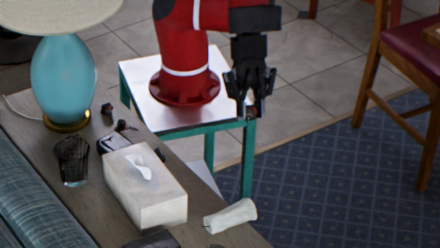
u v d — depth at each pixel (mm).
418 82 3130
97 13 2137
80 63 2315
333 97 3768
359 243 3153
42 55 2317
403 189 3329
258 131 3651
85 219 2201
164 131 2550
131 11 4411
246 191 2758
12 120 2519
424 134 3544
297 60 3985
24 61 4145
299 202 3329
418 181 3287
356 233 3189
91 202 2243
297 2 4332
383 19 3233
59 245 2024
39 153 2402
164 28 2469
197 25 2379
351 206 3289
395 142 3525
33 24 2129
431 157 3199
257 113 1961
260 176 3453
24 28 2143
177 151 3606
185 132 2567
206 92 2624
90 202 2244
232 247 2087
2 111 2554
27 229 2077
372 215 3246
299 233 3214
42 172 2344
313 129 3623
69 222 2092
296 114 3708
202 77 2605
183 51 2532
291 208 3310
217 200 2207
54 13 2106
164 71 2618
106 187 2279
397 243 3136
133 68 2781
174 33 2474
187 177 2278
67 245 2024
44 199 2150
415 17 4146
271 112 3733
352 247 3142
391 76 3837
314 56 3995
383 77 3837
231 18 1894
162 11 2405
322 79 3866
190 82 2599
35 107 2554
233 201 3366
